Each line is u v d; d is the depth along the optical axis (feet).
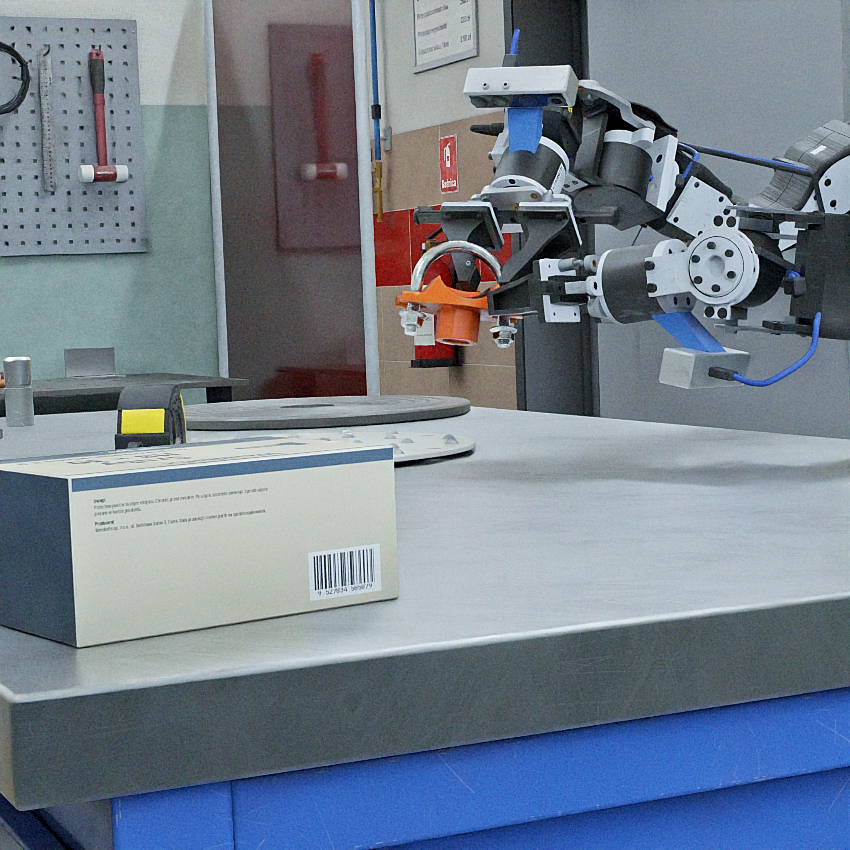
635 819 2.637
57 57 14.331
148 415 4.192
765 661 2.465
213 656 2.230
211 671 2.146
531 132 5.034
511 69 4.999
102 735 2.089
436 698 2.263
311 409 6.353
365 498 2.562
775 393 14.768
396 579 2.598
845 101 13.732
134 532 2.352
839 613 2.512
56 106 14.345
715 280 4.292
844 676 2.521
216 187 14.758
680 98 15.806
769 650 2.467
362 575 2.563
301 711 2.189
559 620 2.385
